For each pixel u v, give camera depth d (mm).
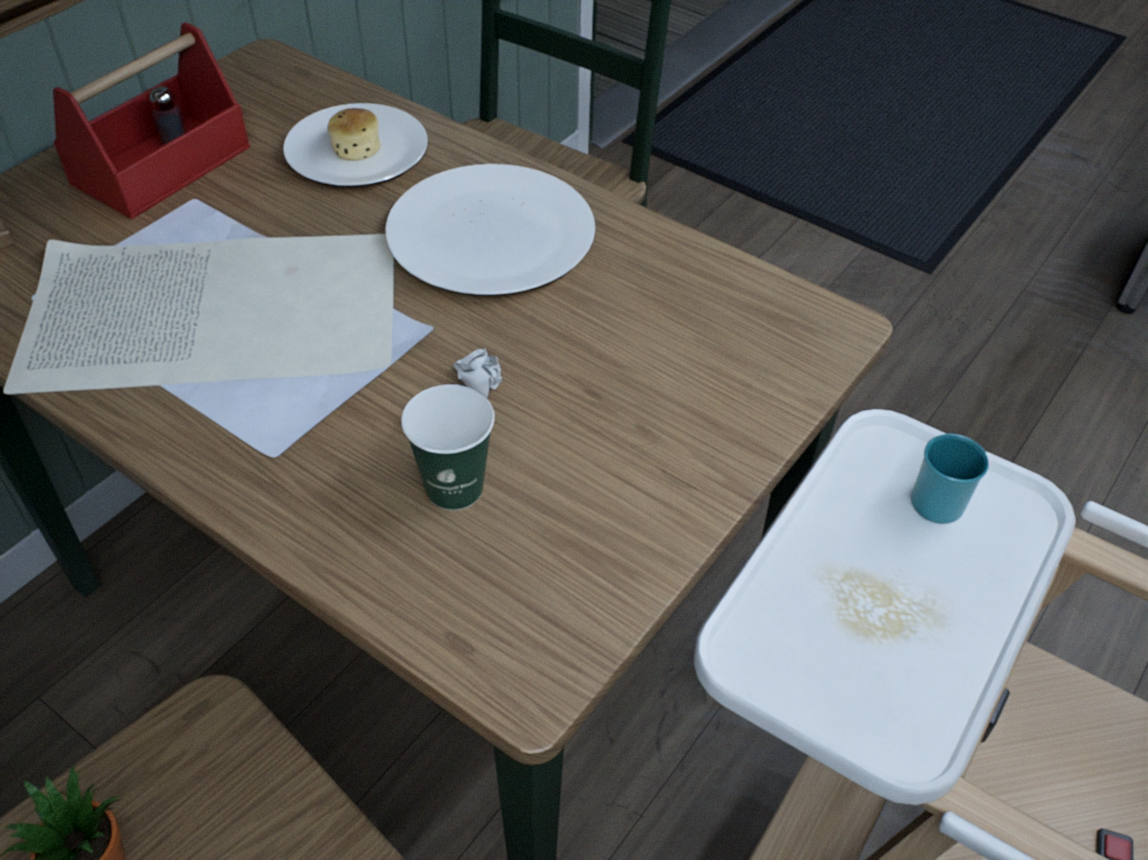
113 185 1438
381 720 1809
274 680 1854
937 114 3043
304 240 1443
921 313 2501
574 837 1686
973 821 959
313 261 1415
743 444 1222
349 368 1287
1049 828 956
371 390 1267
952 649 1057
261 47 1769
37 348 1301
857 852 1358
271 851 1208
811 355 1319
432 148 1591
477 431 1147
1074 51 3286
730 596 1077
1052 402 2322
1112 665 1903
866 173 2854
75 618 1926
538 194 1506
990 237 2691
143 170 1446
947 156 2909
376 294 1376
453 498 1134
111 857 1135
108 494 2038
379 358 1297
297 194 1512
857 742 991
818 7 3437
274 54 1756
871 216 2729
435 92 2275
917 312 2503
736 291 1394
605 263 1426
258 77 1709
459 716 1017
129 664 1869
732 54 3247
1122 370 2390
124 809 1236
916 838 1031
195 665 1870
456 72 2301
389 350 1306
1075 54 3276
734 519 1152
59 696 1826
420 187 1498
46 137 1606
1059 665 1272
